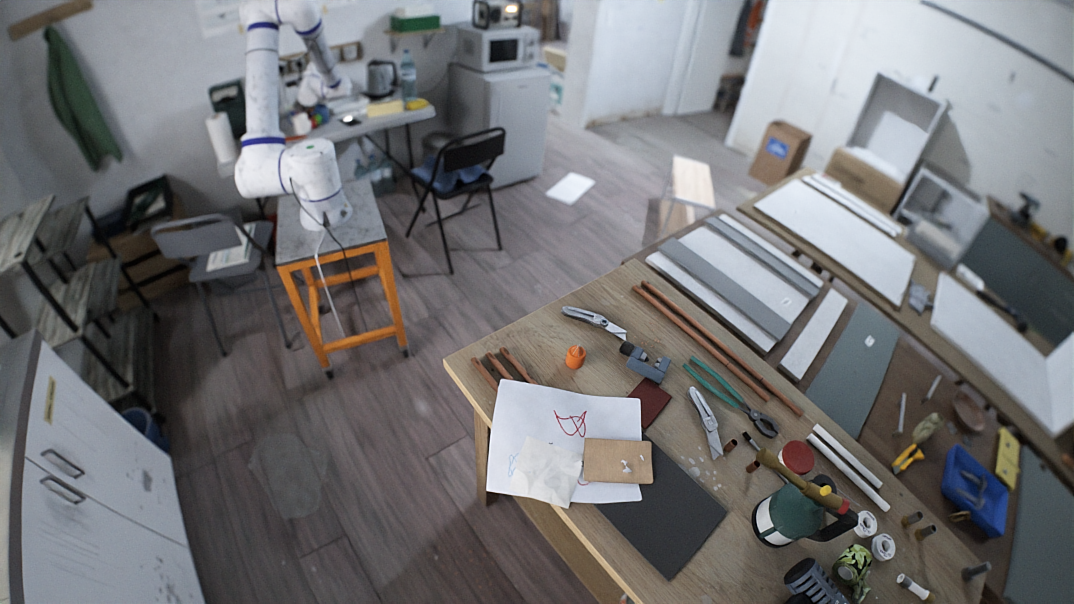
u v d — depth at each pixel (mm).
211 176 2129
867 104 2559
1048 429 740
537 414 732
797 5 2778
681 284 1139
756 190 3328
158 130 1762
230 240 1376
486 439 960
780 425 737
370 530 1280
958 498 613
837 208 1646
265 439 1478
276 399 1619
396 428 1588
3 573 313
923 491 668
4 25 890
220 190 2217
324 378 1725
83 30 1199
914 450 736
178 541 988
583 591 1174
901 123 2409
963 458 697
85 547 565
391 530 1289
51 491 546
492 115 2464
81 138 1421
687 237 1308
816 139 3211
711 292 1119
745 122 3761
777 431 717
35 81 1147
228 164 1690
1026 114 1581
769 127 3173
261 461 1408
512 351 851
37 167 1358
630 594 529
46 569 416
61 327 999
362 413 1621
